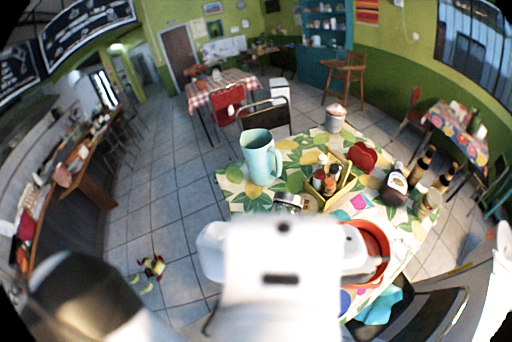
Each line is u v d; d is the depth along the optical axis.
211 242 0.163
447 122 0.810
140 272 1.074
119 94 3.259
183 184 1.764
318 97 2.756
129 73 3.933
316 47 2.391
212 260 0.147
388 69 1.755
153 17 2.427
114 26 1.300
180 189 1.719
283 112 1.101
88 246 0.996
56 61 0.728
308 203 0.456
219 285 1.016
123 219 1.506
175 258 1.183
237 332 0.055
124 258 1.163
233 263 0.078
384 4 1.077
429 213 0.394
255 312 0.066
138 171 2.075
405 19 0.985
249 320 0.061
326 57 2.349
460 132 0.700
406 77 1.542
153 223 1.446
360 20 1.617
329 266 0.072
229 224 0.085
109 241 1.296
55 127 1.854
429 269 0.711
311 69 2.862
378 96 2.201
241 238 0.079
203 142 2.259
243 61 3.886
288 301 0.071
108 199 1.524
